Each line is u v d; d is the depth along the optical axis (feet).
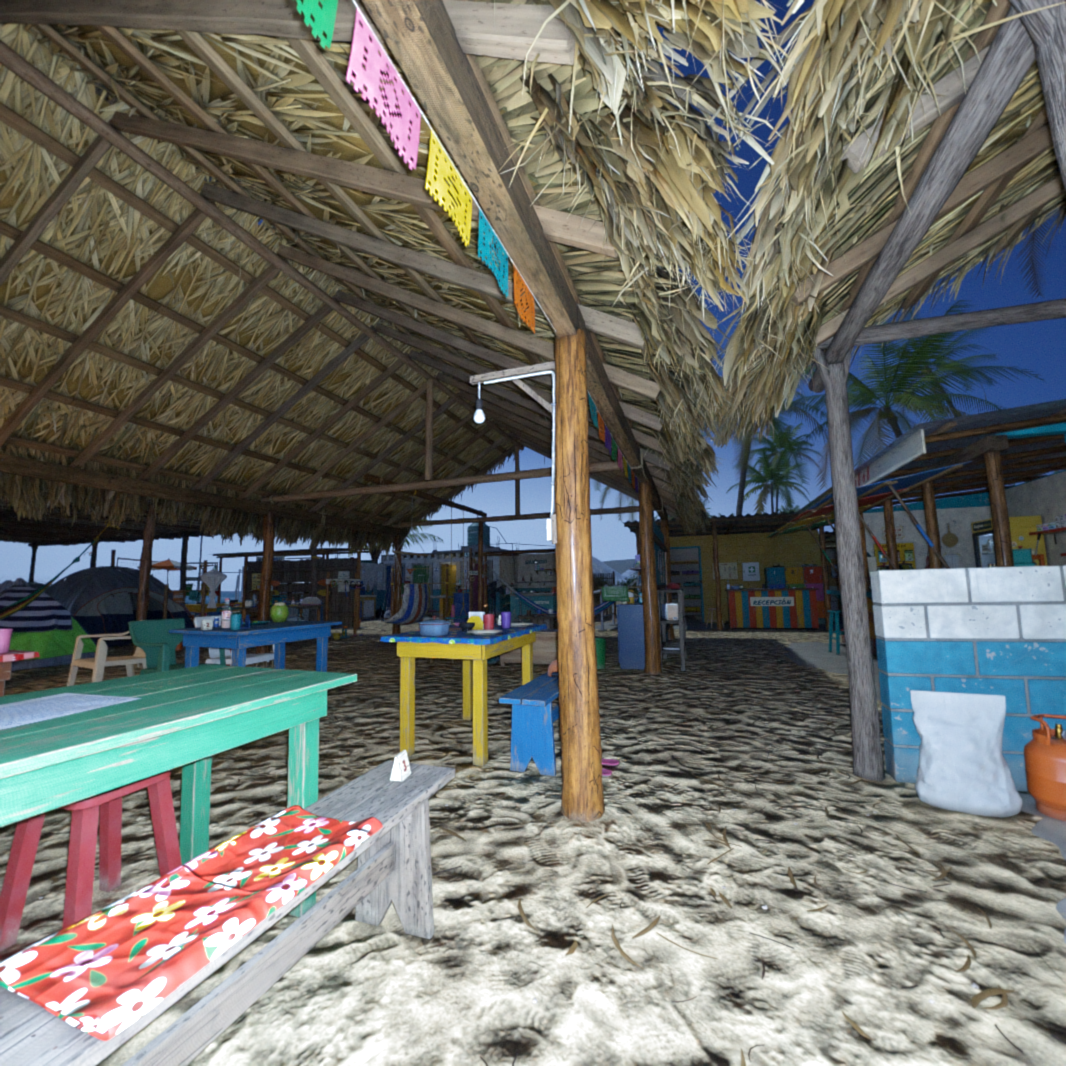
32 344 13.499
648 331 7.531
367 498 31.303
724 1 2.882
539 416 21.352
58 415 15.796
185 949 2.455
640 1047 3.436
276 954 3.368
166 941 2.588
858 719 8.303
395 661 22.655
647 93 3.868
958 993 3.748
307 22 2.656
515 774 8.781
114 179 11.342
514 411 21.783
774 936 4.509
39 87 8.871
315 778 5.186
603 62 3.044
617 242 5.219
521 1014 3.726
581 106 4.432
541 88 4.395
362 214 9.417
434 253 9.897
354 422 24.042
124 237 12.490
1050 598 7.476
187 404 18.119
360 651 26.390
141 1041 3.450
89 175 10.874
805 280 6.393
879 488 14.493
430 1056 3.375
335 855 3.405
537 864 5.848
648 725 11.658
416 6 3.195
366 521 32.936
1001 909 4.709
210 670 5.821
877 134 4.336
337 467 26.858
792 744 10.012
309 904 4.983
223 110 8.166
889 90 3.996
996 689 7.596
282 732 11.495
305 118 7.159
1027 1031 3.368
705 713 12.633
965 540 24.844
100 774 3.242
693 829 6.626
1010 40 3.492
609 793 7.892
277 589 44.528
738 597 35.898
